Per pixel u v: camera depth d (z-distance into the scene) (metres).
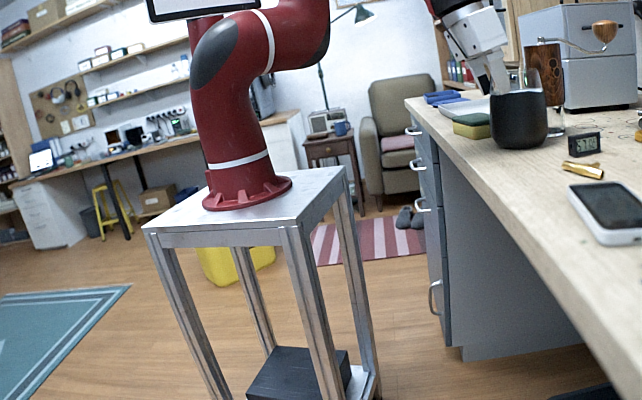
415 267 1.976
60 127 3.662
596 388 0.626
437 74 3.061
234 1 0.765
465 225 1.102
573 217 0.314
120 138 3.600
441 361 1.318
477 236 1.109
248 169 0.813
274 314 1.835
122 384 1.503
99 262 2.966
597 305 0.204
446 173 1.056
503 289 1.160
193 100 0.749
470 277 1.160
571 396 0.633
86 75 3.442
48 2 2.982
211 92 0.723
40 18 3.046
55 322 2.109
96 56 3.174
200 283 2.288
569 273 0.241
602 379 1.024
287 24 0.720
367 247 2.294
